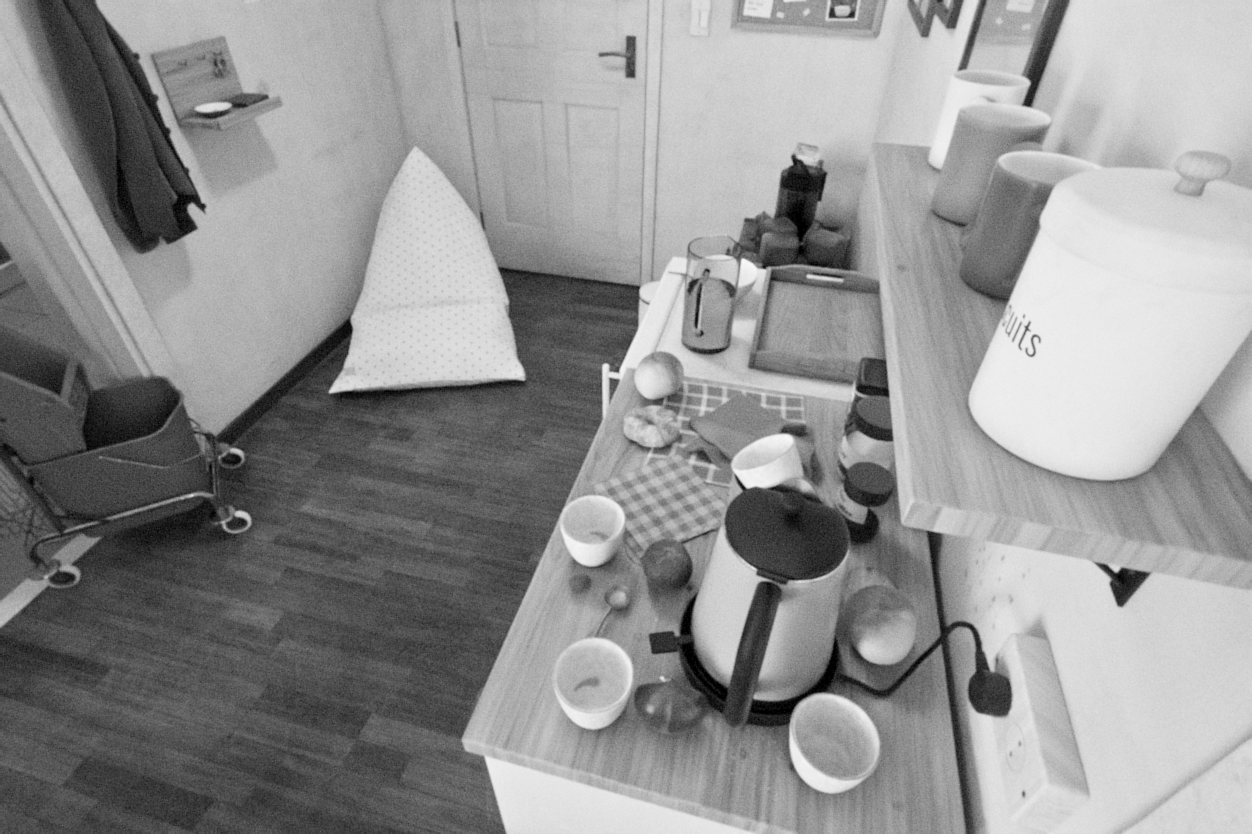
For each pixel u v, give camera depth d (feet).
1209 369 1.071
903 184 2.409
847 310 4.558
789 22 7.783
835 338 4.280
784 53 8.019
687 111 8.715
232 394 7.532
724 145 8.861
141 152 5.421
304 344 8.574
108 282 5.856
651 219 9.728
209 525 6.649
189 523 6.668
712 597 2.184
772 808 2.086
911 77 6.134
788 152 8.709
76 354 7.925
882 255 1.991
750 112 8.526
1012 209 1.622
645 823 2.324
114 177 5.458
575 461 7.407
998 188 1.644
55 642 5.630
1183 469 1.253
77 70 4.996
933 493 1.200
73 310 5.993
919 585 2.746
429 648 5.607
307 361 8.617
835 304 4.621
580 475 3.238
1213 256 0.941
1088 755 1.591
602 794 2.261
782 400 3.699
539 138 9.490
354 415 8.013
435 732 5.059
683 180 9.295
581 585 2.658
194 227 6.247
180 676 5.399
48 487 5.551
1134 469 1.211
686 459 3.324
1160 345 1.040
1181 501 1.188
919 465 1.257
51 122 5.244
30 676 5.391
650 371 3.560
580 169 9.602
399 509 6.832
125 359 6.311
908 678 2.427
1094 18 2.287
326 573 6.202
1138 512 1.167
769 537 1.999
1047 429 1.207
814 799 2.107
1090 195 1.070
